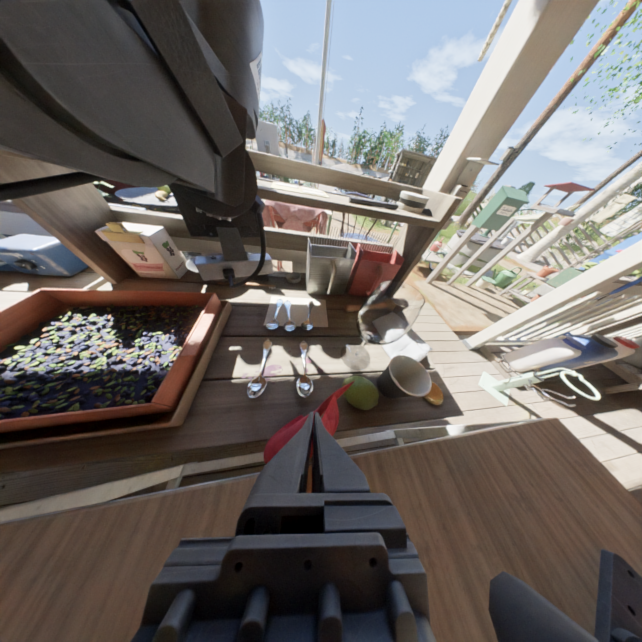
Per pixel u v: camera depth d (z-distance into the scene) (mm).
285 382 309
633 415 1245
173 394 233
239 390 286
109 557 142
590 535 203
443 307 1907
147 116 54
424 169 6999
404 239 492
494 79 307
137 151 55
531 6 259
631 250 756
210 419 250
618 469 947
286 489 62
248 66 88
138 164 60
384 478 209
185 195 100
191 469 585
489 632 147
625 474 934
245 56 86
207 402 265
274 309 443
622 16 3085
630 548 201
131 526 154
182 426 239
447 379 1195
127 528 153
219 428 244
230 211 115
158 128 58
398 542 51
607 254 1788
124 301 336
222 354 328
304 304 479
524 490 224
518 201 1381
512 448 260
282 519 56
